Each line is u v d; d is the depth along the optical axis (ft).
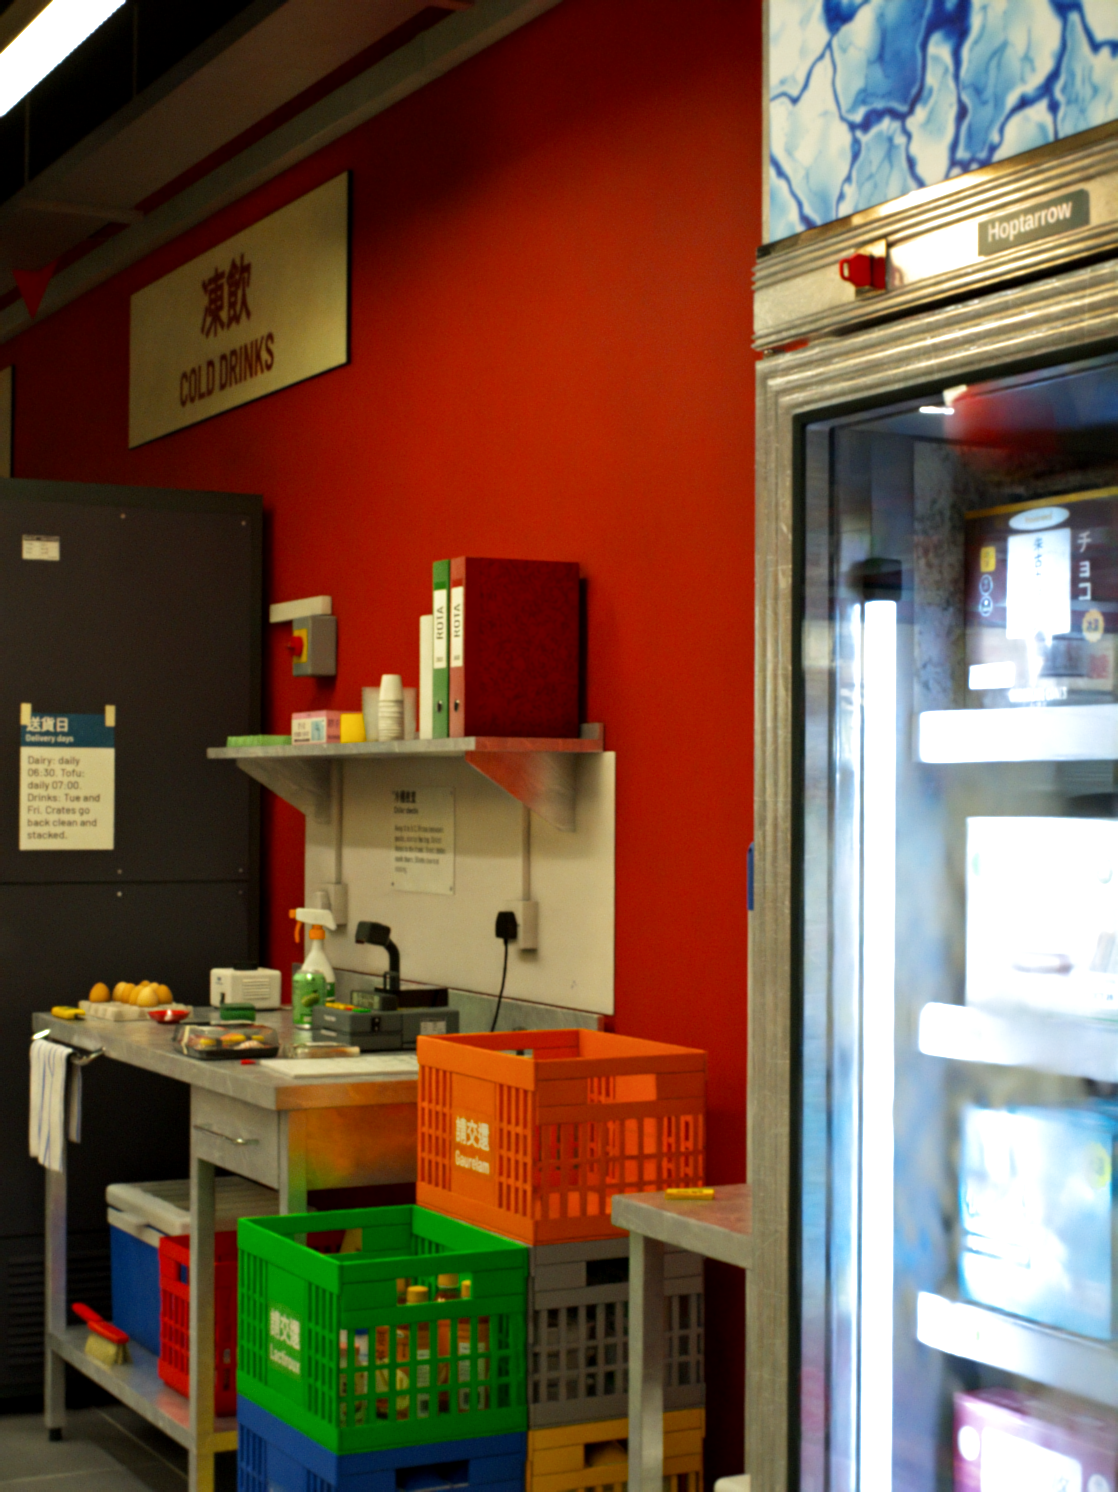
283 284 18.105
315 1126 12.880
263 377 18.444
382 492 16.518
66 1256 17.337
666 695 13.105
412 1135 13.144
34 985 17.269
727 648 12.560
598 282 13.845
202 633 17.897
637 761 13.375
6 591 17.213
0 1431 16.811
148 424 20.885
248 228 18.785
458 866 15.347
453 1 13.541
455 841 15.391
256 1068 13.407
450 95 15.645
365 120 16.848
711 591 12.708
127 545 17.636
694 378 12.889
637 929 13.349
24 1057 17.228
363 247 16.872
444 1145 12.423
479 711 13.563
